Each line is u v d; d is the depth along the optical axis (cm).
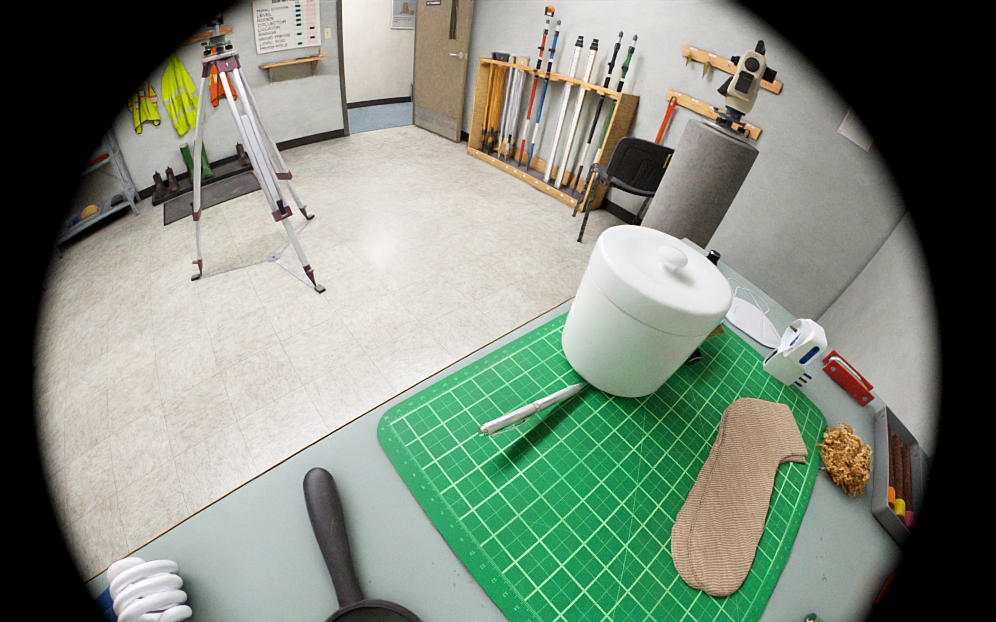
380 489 25.1
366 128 357.2
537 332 37.3
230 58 88.2
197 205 130.9
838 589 21.9
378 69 405.7
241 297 156.7
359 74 395.1
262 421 118.1
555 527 24.7
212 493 98.3
